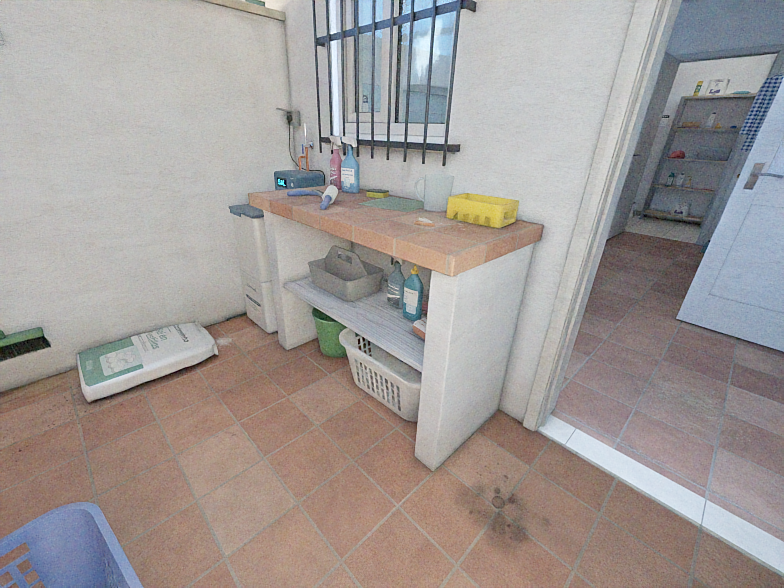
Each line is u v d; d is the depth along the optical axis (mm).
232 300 2348
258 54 1979
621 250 4082
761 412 1701
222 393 1711
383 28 1471
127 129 1690
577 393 1784
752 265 2195
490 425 1571
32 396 1660
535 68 1156
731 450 1486
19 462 1341
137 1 1574
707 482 1344
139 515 1170
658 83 3797
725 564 1088
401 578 1025
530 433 1536
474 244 1018
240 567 1040
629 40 961
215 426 1522
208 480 1290
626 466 1397
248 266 2129
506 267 1207
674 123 5106
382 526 1157
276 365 1924
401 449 1438
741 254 2218
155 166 1813
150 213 1864
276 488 1269
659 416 1654
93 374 1648
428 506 1223
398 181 1725
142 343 1865
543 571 1053
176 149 1853
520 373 1524
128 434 1472
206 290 2204
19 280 1599
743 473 1386
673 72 4011
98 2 1494
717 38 3809
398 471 1345
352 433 1507
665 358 2093
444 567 1054
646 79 1001
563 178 1186
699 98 4955
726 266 2284
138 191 1798
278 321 2026
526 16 1133
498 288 1218
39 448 1399
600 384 1855
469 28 1274
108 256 1798
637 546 1126
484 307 1188
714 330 2419
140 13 1593
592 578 1041
